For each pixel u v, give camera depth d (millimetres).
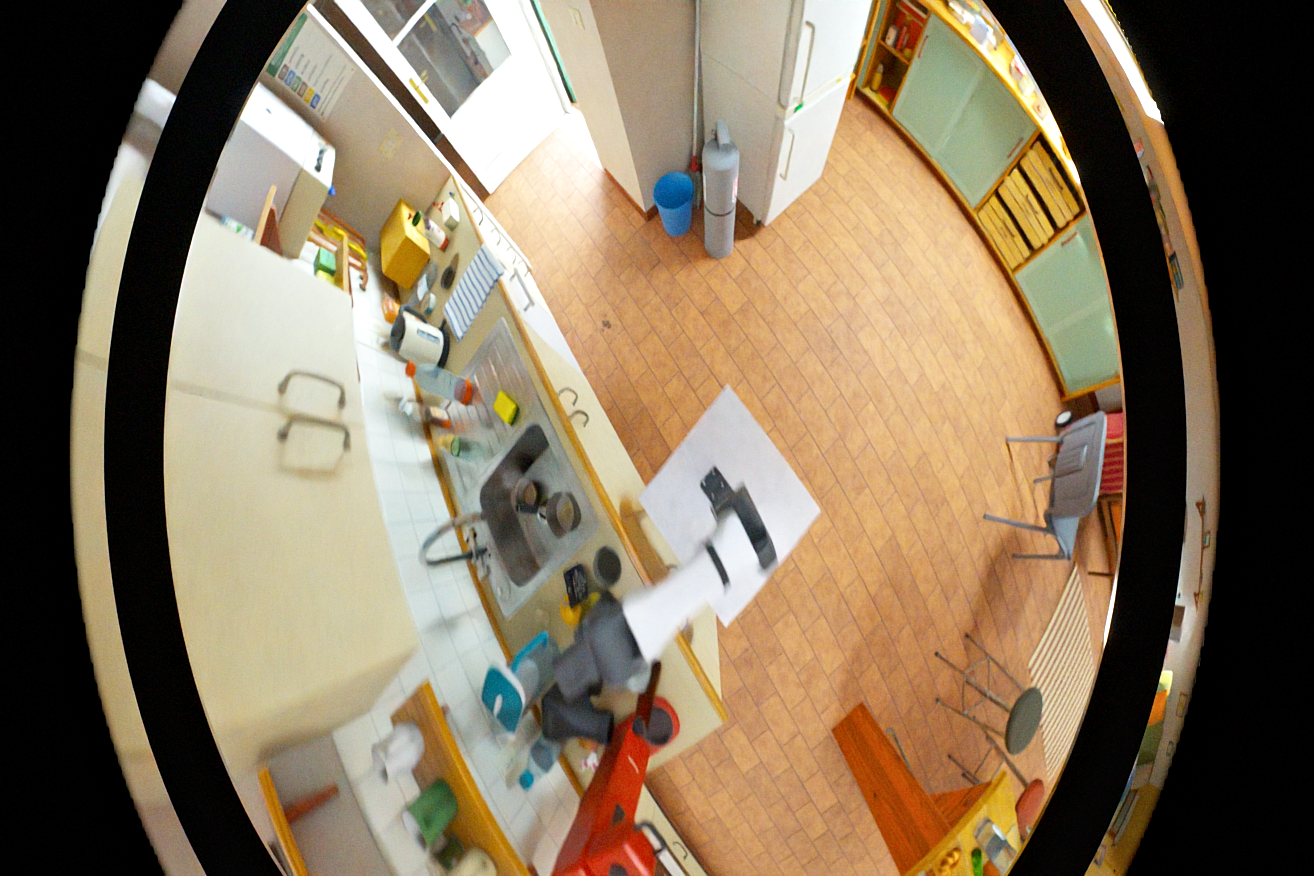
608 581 823
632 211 1915
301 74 395
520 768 665
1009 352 1171
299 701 181
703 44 1024
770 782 1399
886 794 807
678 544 824
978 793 472
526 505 995
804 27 633
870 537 1397
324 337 427
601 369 1867
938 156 1250
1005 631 1057
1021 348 1135
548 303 2021
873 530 1395
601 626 322
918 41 864
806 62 732
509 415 921
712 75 1130
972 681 904
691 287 1764
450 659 680
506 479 1048
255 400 244
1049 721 772
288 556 239
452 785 395
